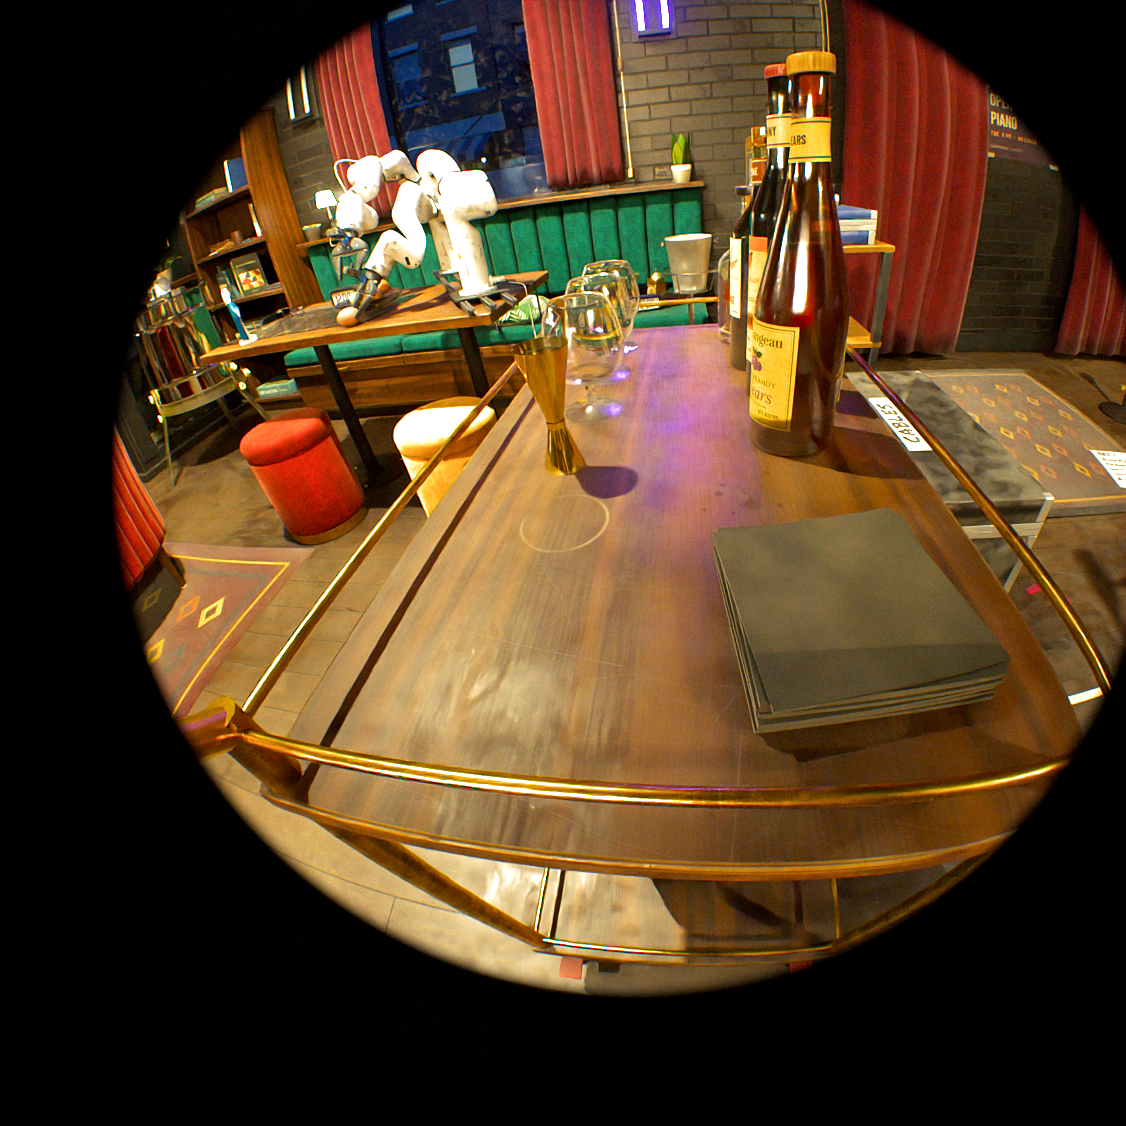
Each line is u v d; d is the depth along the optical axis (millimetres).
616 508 380
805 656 219
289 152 2343
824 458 413
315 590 1462
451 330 2368
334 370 1815
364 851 252
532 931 494
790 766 201
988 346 2651
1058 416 1933
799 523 301
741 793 153
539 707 239
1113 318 2274
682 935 542
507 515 387
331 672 265
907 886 665
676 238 1852
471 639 281
